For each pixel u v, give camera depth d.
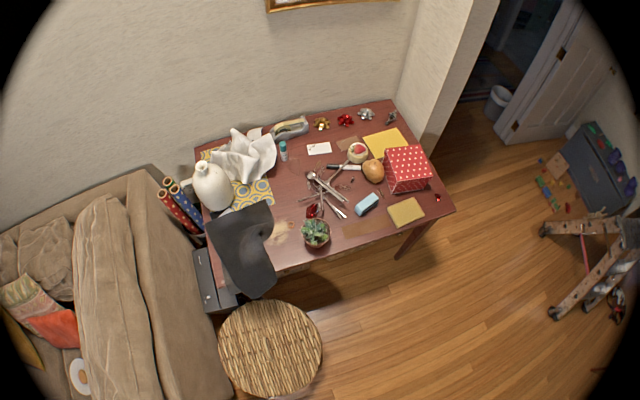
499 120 2.067
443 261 1.690
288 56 0.955
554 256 1.674
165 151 1.145
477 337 1.467
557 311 1.425
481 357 1.408
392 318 1.545
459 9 0.692
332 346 1.480
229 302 1.271
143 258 0.922
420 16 0.893
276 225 1.015
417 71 1.070
